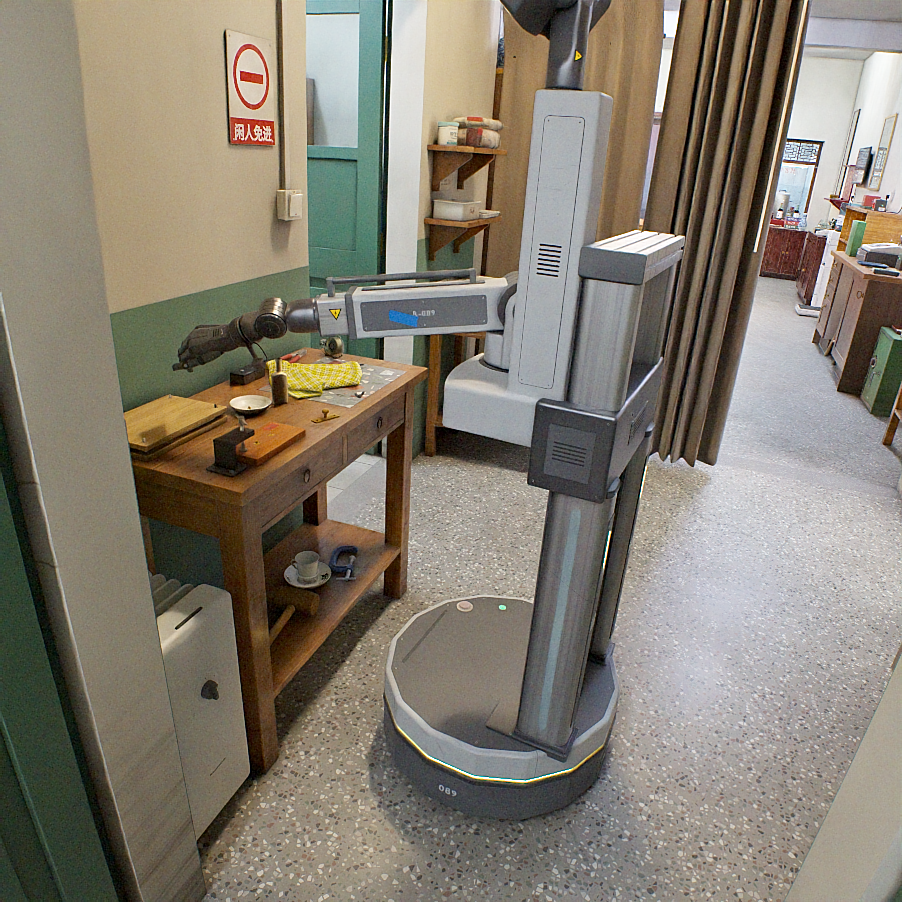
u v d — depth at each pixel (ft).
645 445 5.048
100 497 3.041
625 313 3.641
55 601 2.990
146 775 3.727
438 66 9.239
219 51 5.317
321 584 6.714
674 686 6.814
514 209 12.068
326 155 9.753
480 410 4.196
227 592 4.532
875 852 2.014
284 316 4.553
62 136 2.478
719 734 6.245
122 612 3.317
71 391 2.774
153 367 5.393
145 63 4.664
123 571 3.271
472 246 12.092
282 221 6.635
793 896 2.671
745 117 9.563
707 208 10.286
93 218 2.696
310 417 5.532
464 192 11.189
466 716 5.221
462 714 5.237
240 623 4.925
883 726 2.204
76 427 2.836
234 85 5.545
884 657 7.368
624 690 6.728
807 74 31.826
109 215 4.677
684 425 11.579
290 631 6.163
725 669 7.084
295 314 4.510
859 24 23.303
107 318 2.875
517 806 5.112
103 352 2.893
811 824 5.368
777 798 5.599
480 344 13.355
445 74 9.512
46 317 2.588
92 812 3.555
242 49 5.534
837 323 19.698
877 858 1.988
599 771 5.795
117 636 3.313
